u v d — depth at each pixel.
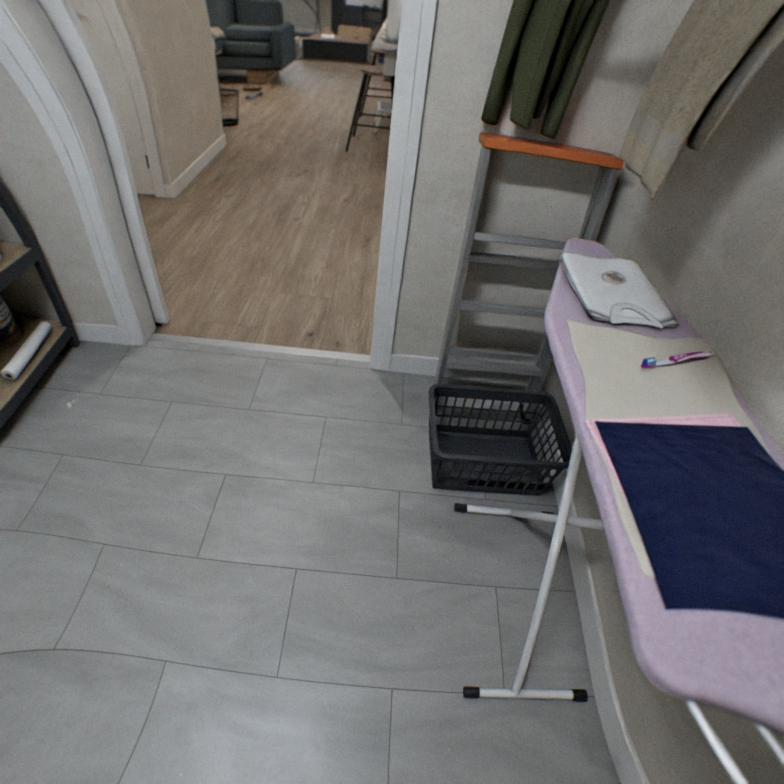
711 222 0.937
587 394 0.727
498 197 1.456
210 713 1.082
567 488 1.004
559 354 0.800
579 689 1.166
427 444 1.745
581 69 1.173
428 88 1.242
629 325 0.875
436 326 1.838
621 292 0.939
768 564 0.536
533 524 1.542
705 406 0.731
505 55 1.098
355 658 1.212
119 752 1.028
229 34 5.206
